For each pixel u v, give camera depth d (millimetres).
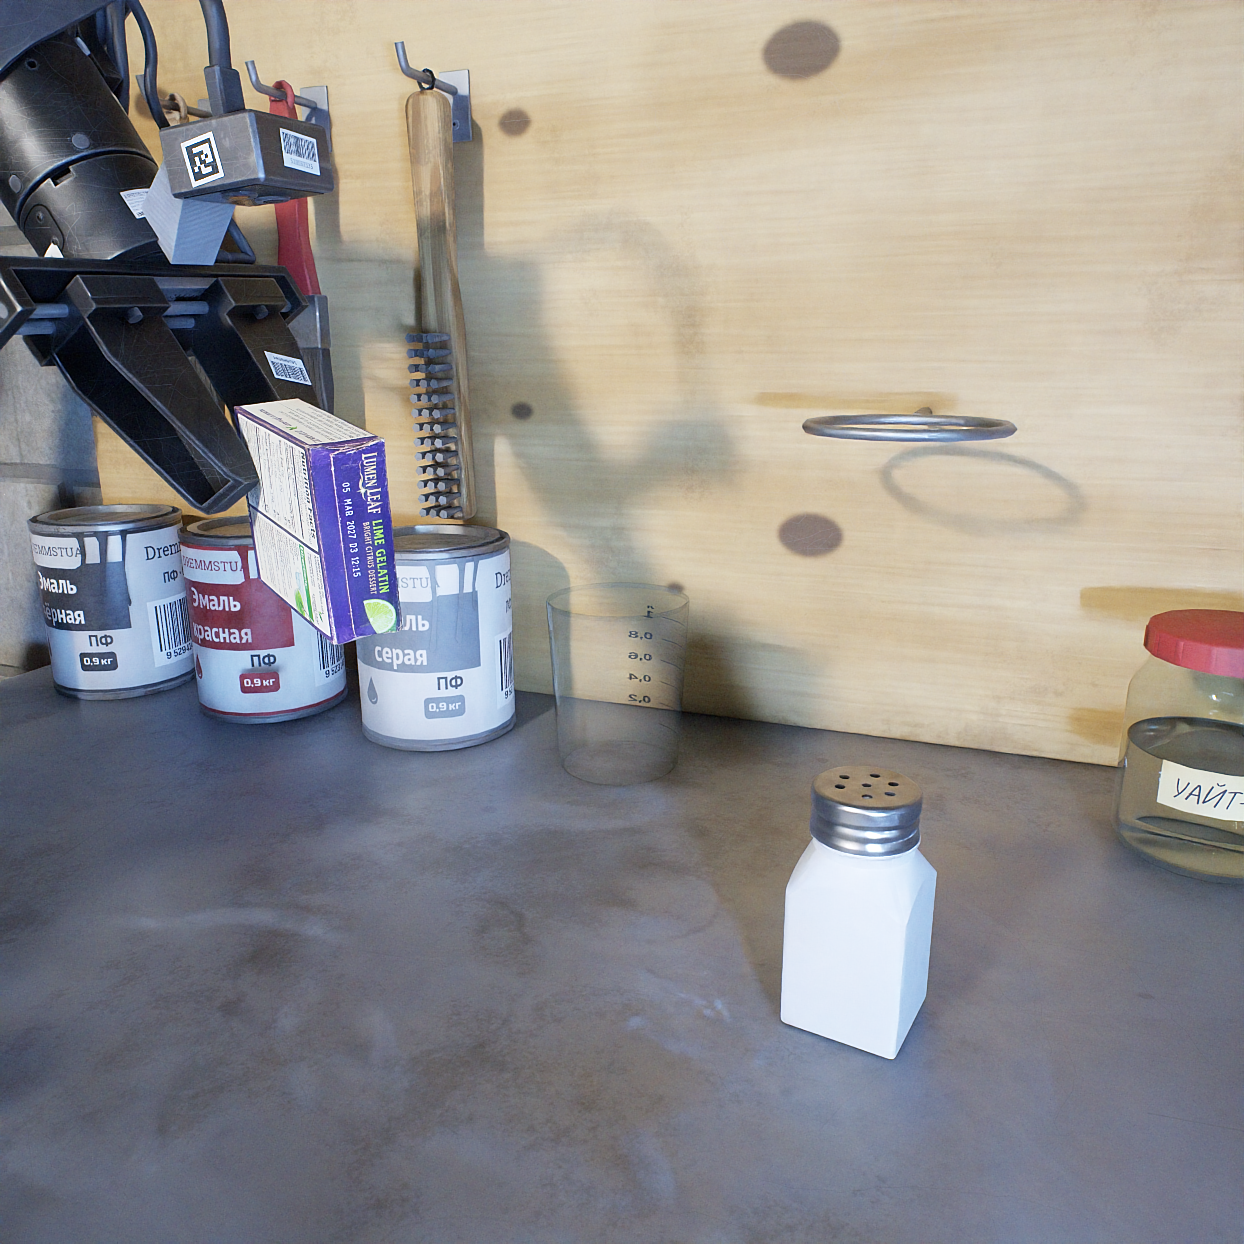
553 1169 325
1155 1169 323
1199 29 518
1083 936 449
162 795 595
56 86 376
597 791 596
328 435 350
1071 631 613
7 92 371
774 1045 381
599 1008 403
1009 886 490
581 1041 384
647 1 610
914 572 638
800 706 688
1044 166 558
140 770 630
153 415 388
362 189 709
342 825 557
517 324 693
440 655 639
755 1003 405
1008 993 410
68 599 734
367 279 725
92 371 375
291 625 696
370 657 653
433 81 633
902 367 610
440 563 624
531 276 680
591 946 444
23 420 917
